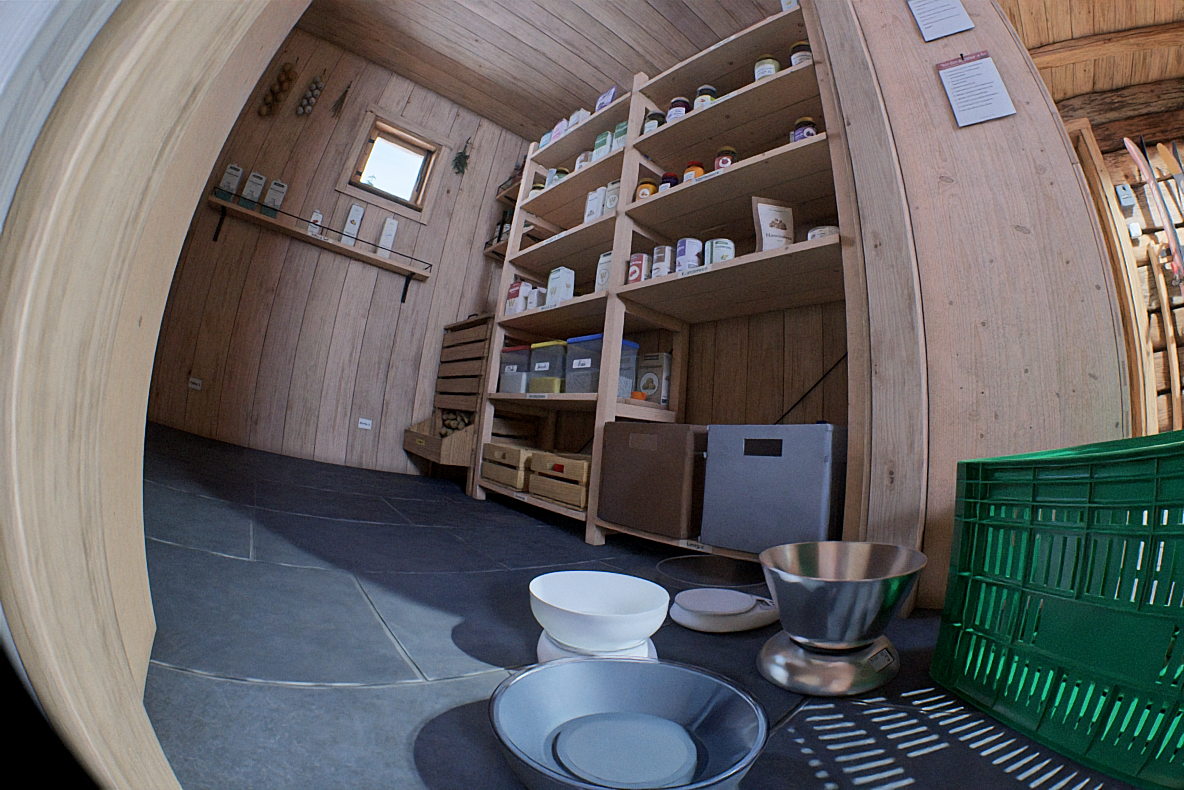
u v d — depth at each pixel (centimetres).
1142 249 135.6
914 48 93.1
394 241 218.3
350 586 55.6
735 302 141.0
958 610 38.4
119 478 17.2
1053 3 123.5
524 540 115.8
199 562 38.2
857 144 93.0
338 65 195.5
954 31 84.3
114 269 8.9
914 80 92.0
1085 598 20.9
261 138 163.4
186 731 8.9
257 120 161.1
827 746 27.9
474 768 22.7
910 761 21.8
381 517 106.9
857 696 37.0
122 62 5.2
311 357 177.7
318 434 173.8
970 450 67.2
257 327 158.8
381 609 51.2
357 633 41.4
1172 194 120.7
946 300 78.0
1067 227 61.7
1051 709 17.6
